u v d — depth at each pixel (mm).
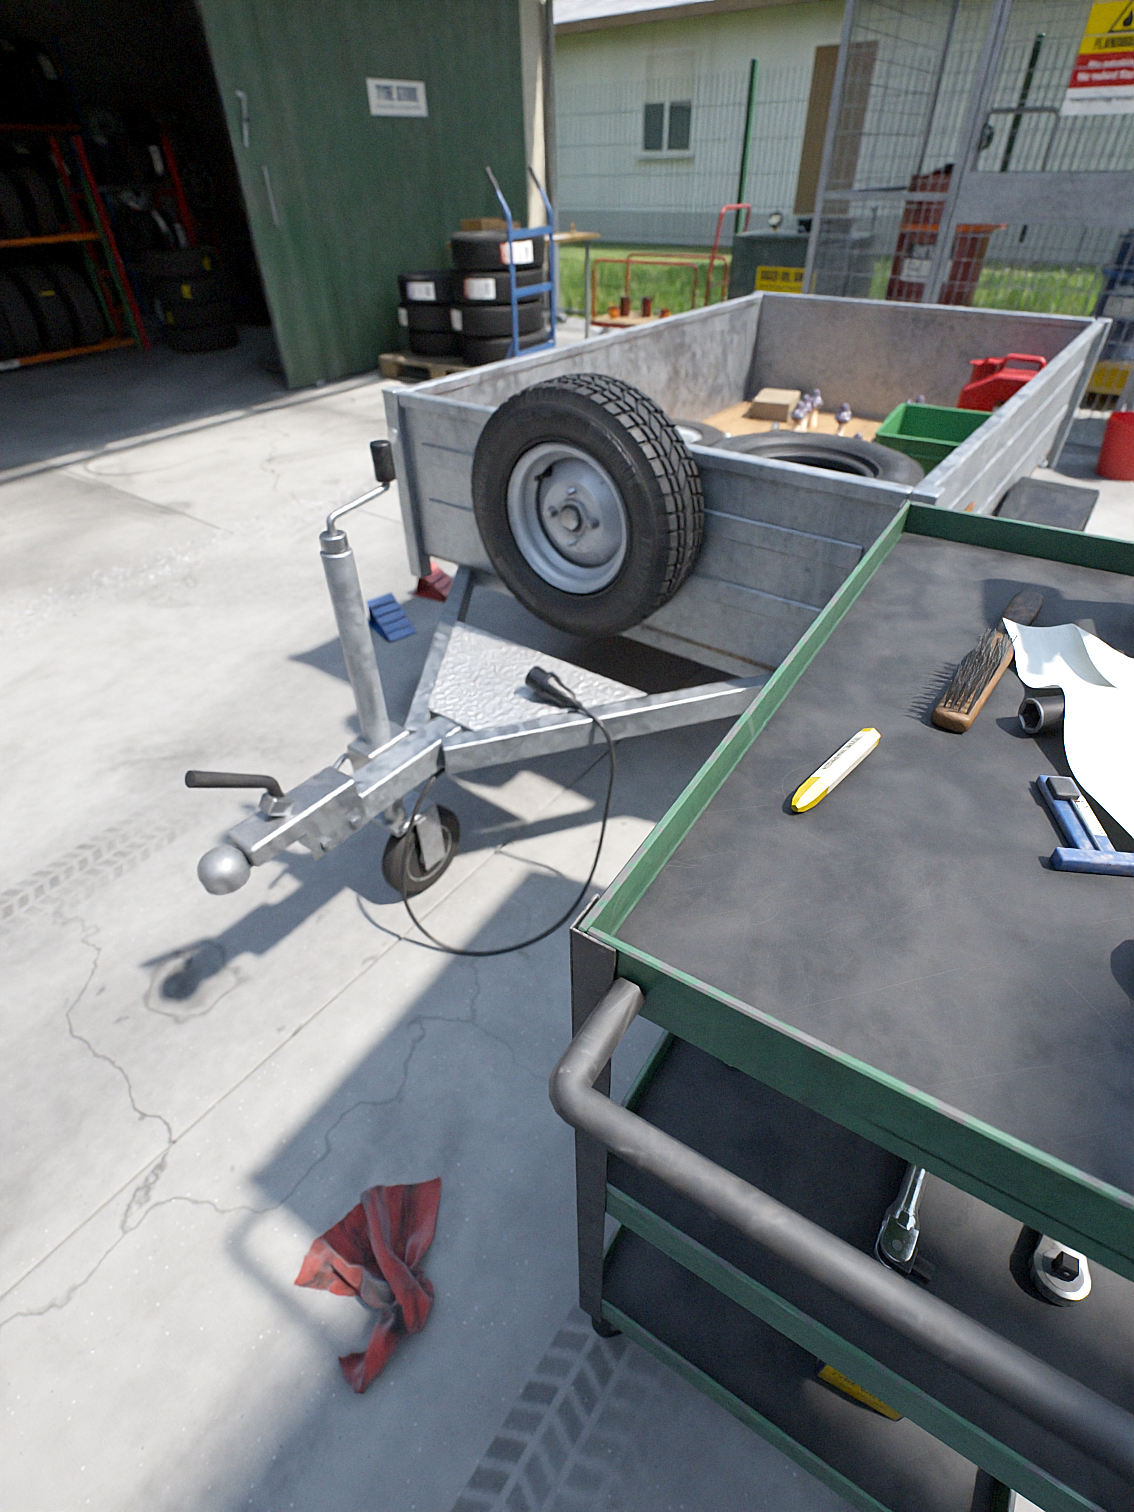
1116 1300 575
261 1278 1024
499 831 1706
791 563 1307
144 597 2690
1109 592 780
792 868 486
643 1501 843
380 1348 922
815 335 2802
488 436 1380
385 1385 931
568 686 1414
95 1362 953
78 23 7239
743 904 464
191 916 1530
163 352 6446
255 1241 1060
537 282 4724
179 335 6259
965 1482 736
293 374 5073
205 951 1460
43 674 2288
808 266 4032
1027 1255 601
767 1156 666
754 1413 756
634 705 1368
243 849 1045
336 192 4831
